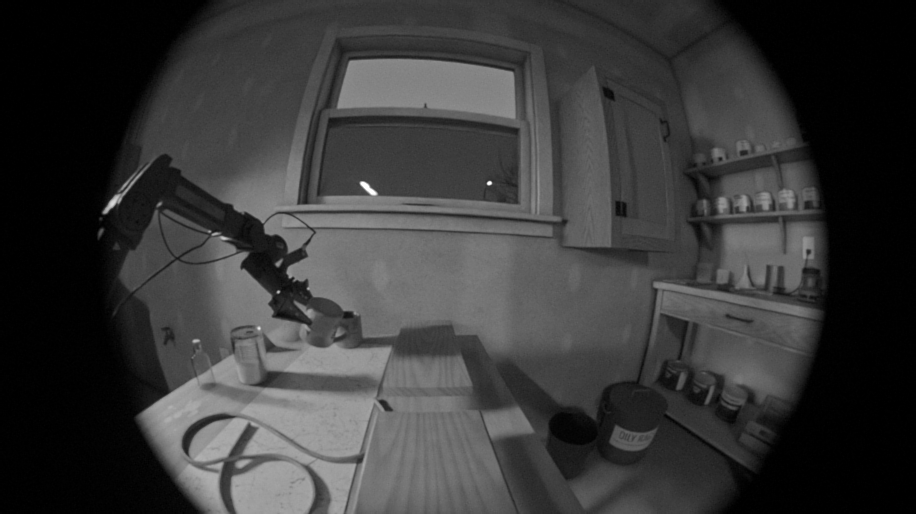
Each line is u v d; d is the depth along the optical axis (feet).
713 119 2.841
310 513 0.415
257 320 2.486
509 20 2.779
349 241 2.663
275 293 1.294
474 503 0.456
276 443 0.692
